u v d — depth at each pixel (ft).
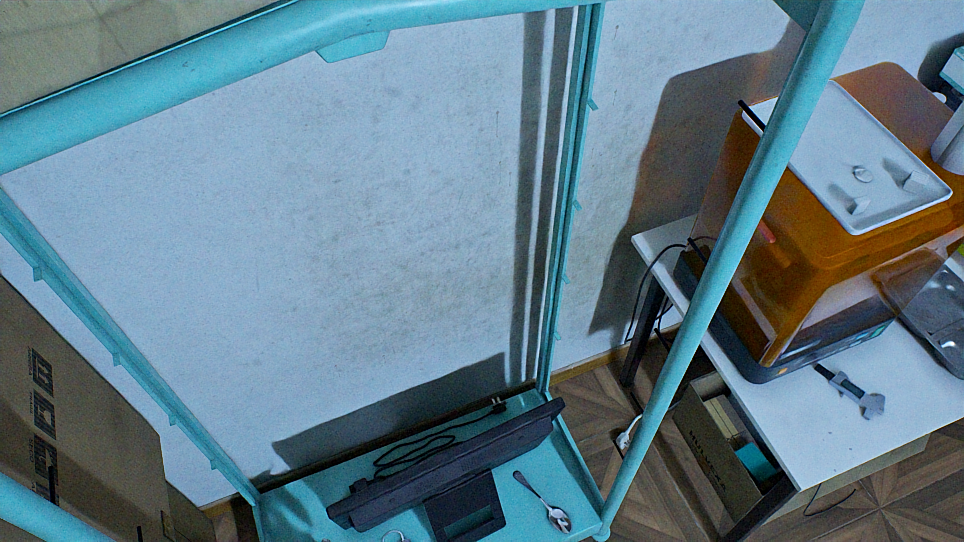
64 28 1.179
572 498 6.027
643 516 6.368
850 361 4.587
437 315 5.299
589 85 3.552
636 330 6.273
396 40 3.276
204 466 5.714
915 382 4.496
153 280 3.870
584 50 3.441
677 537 6.261
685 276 4.790
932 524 6.290
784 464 4.218
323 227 4.068
